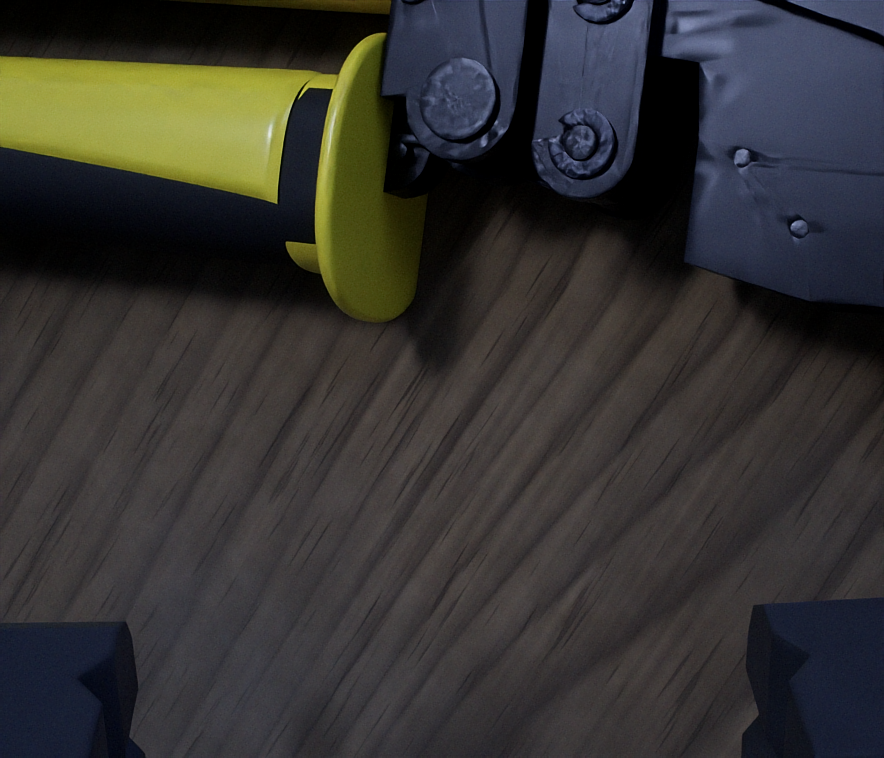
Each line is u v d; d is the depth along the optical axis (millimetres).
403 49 218
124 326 253
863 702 96
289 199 220
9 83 236
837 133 201
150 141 227
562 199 230
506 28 213
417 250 235
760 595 218
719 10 207
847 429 215
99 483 253
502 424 231
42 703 97
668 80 221
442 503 234
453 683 232
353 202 218
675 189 225
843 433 215
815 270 201
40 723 96
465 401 233
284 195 220
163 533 249
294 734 240
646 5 207
